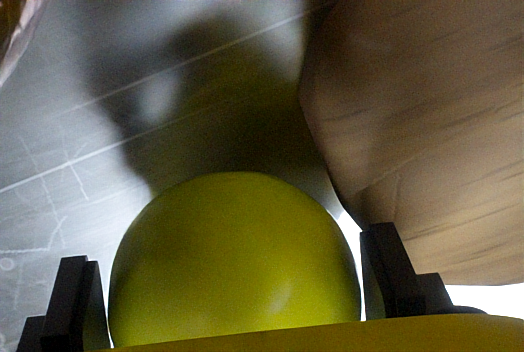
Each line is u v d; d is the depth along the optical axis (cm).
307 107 25.3
